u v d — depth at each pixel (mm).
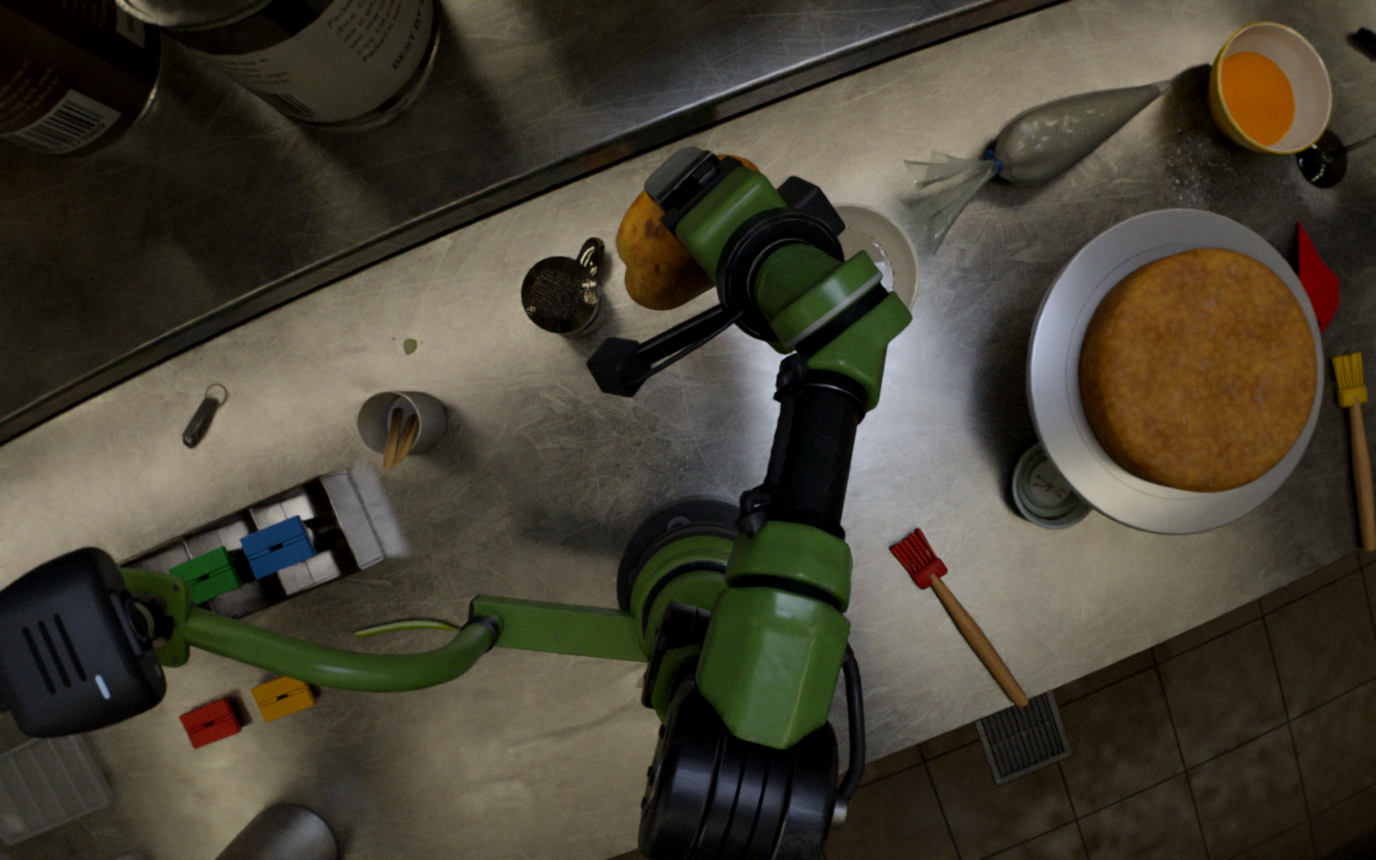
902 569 822
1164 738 1782
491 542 814
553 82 363
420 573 816
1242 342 641
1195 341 642
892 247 758
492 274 791
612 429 806
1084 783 1788
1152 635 832
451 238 787
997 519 819
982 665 832
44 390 371
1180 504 708
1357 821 1813
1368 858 1824
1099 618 829
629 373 410
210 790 835
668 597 590
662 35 361
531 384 801
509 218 787
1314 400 702
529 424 804
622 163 785
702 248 391
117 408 797
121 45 324
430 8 342
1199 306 639
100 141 350
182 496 806
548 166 368
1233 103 762
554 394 802
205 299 369
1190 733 1782
